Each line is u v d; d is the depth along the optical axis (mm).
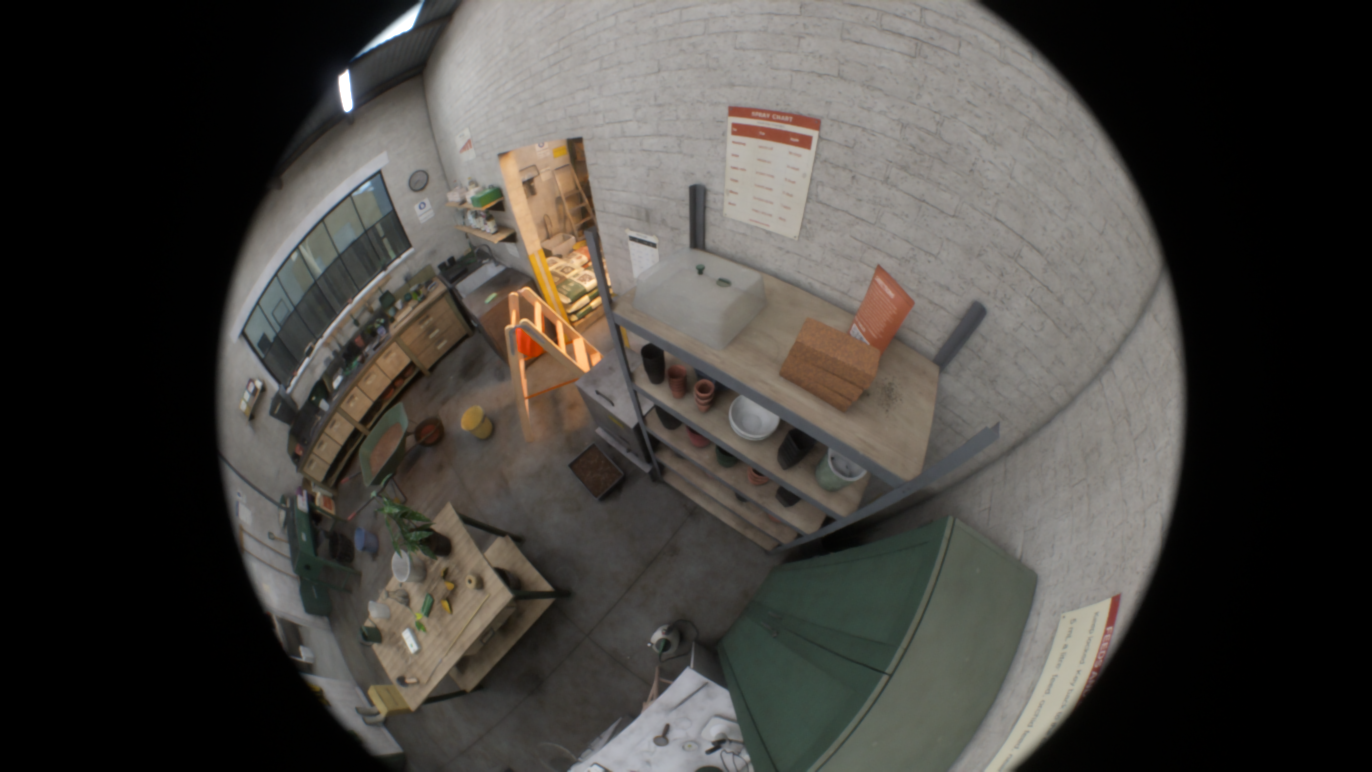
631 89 681
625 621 1712
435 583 993
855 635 489
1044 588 270
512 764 683
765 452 1050
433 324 2706
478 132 1235
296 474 1230
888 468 613
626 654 1564
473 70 692
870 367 590
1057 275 328
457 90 884
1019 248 390
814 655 565
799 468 1014
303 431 1360
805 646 648
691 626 1712
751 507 1687
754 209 870
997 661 230
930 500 1227
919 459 622
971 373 733
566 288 2930
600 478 2246
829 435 670
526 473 2324
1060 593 202
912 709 236
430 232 2430
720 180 854
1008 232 391
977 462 901
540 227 3943
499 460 2375
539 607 1519
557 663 1454
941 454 1030
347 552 1351
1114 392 220
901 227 618
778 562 1976
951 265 583
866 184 594
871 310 719
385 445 1875
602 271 822
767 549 1930
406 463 2248
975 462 910
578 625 1660
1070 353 390
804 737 297
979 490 847
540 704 1202
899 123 401
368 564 1479
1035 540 406
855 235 731
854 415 696
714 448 1469
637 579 1899
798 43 346
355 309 1880
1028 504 514
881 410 704
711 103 629
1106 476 200
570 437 2538
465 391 2812
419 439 2166
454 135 1393
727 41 416
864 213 662
